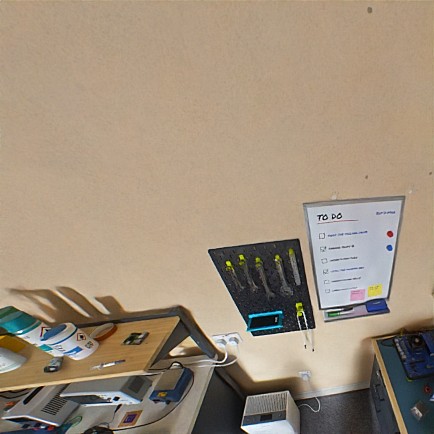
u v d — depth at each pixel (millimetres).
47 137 452
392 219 743
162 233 651
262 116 503
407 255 878
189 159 535
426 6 418
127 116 456
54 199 534
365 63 467
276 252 756
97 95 424
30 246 601
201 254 723
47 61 379
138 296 794
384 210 716
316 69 461
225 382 1174
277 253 759
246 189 611
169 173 547
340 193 666
